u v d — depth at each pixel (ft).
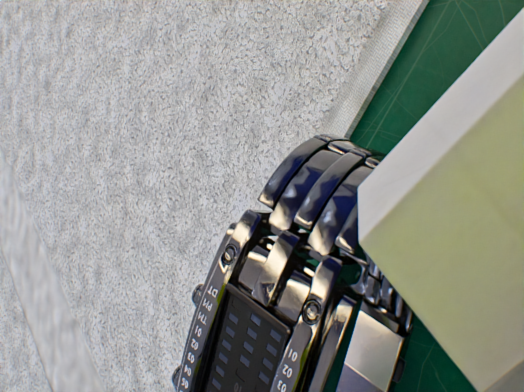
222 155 0.576
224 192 0.570
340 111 0.475
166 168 0.641
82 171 0.776
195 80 0.615
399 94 0.450
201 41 0.612
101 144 0.745
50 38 0.873
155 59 0.671
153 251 0.648
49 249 0.829
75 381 0.752
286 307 0.279
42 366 0.820
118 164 0.713
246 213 0.312
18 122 0.937
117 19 0.737
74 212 0.784
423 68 0.436
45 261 0.835
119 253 0.698
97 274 0.731
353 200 0.294
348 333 0.265
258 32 0.551
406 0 0.437
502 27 0.396
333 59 0.484
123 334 0.680
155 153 0.658
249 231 0.304
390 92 0.456
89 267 0.746
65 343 0.777
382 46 0.450
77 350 0.753
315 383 0.262
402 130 0.446
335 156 0.331
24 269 0.884
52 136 0.846
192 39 0.623
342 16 0.480
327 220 0.292
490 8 0.402
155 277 0.642
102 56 0.758
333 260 0.270
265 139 0.534
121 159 0.708
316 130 0.492
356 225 0.280
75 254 0.774
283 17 0.528
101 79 0.756
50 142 0.850
